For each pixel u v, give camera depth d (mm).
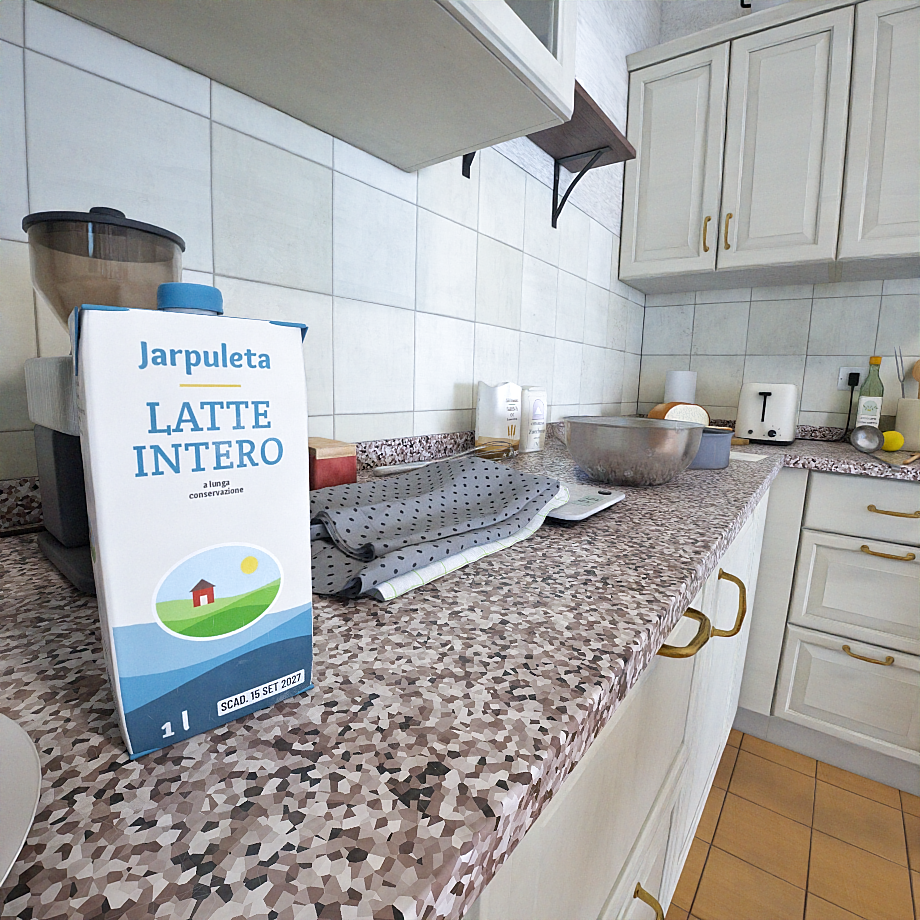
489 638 310
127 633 189
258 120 662
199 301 204
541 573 420
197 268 626
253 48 545
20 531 466
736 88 1444
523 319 1277
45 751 198
